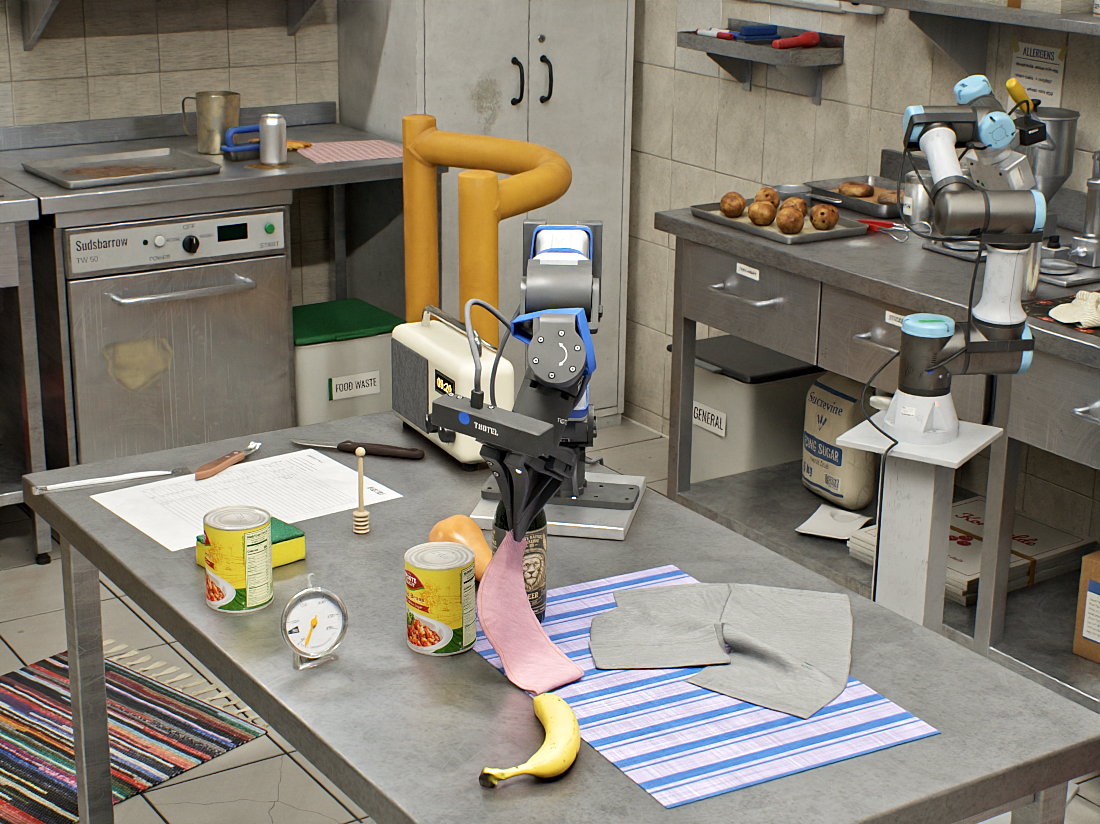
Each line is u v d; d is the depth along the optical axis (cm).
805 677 200.4
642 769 182.4
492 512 243.0
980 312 325.7
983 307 325.5
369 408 511.0
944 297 359.4
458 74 509.9
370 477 260.0
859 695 198.2
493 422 184.9
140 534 238.8
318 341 495.1
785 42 470.2
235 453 265.2
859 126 472.5
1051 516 439.1
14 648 418.2
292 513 246.5
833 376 442.2
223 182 459.7
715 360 478.3
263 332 477.2
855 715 193.8
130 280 454.2
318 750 188.6
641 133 549.7
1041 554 399.2
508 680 200.7
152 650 418.0
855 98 472.1
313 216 548.4
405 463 265.7
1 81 489.4
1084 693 349.7
